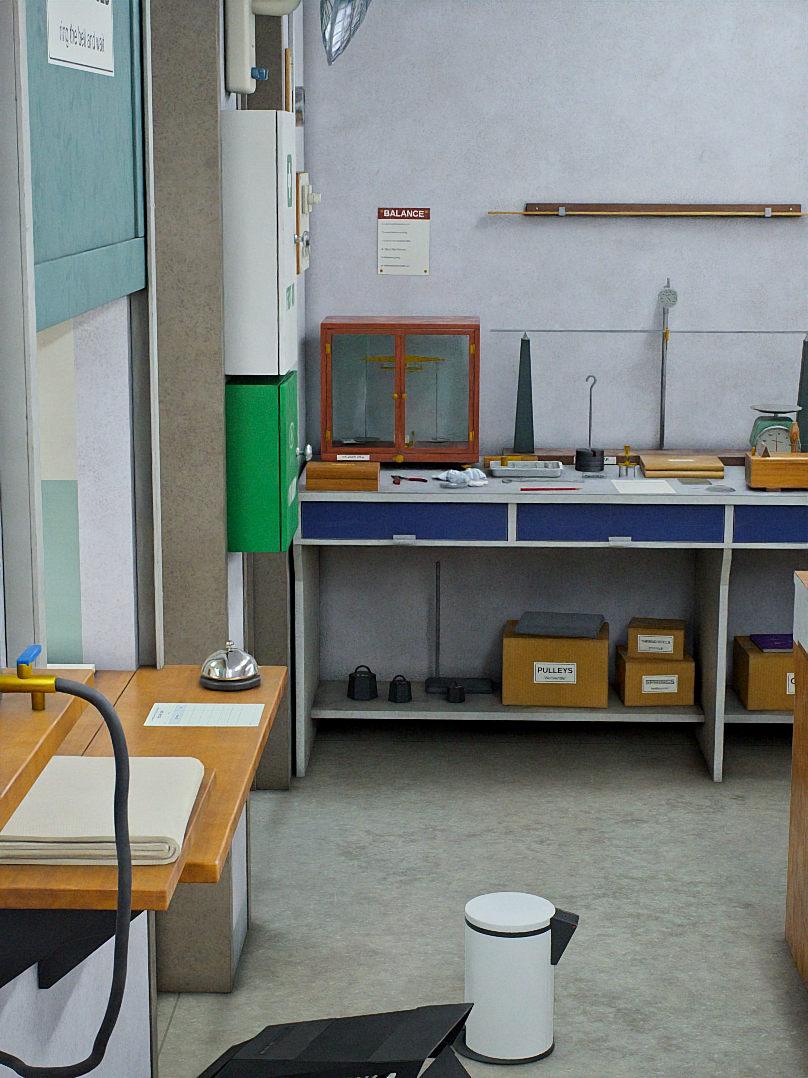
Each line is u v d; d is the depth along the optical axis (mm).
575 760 5566
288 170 3861
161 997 4002
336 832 4973
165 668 2853
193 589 3866
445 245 5706
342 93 5634
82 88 2317
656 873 4697
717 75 5593
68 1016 2382
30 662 1247
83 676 1329
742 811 5140
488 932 3676
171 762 1940
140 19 2684
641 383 5764
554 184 5664
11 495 2009
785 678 5617
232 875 4061
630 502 5174
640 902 4515
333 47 3818
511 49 5597
